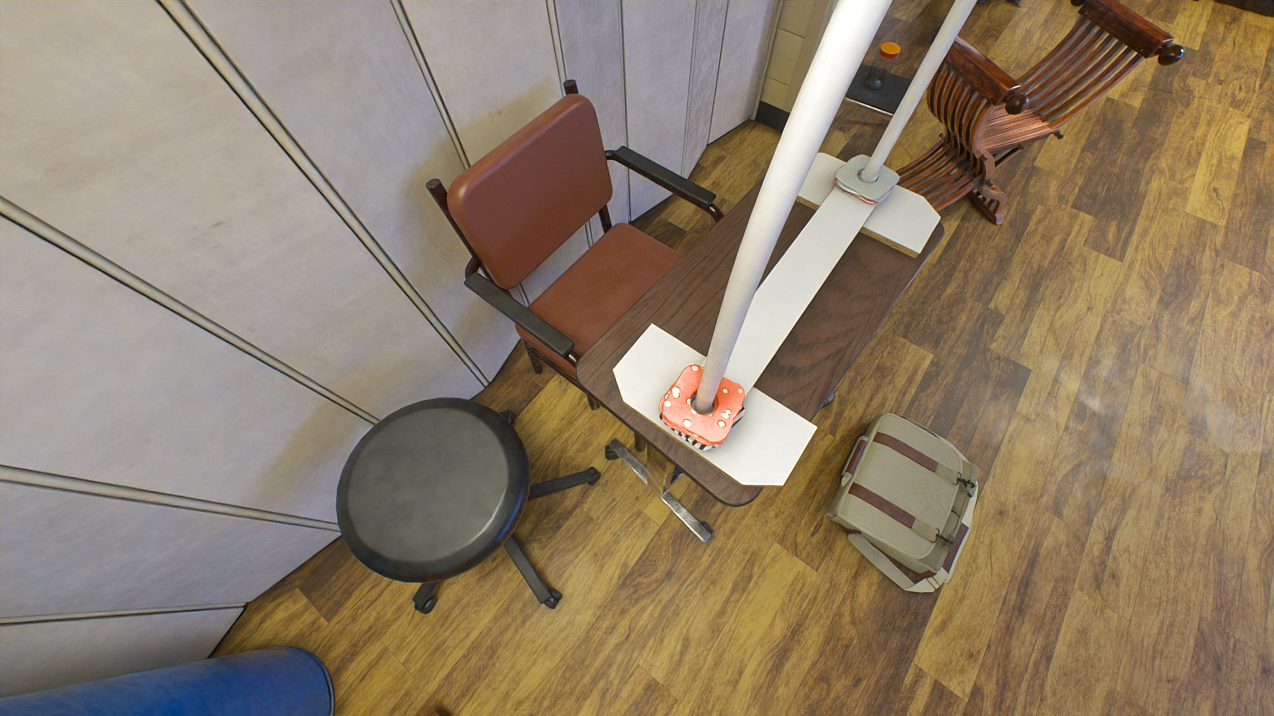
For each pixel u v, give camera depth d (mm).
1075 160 2104
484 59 935
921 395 1589
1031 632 1268
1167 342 1673
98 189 596
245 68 616
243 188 703
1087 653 1245
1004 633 1267
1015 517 1405
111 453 750
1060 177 2056
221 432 907
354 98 769
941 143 1755
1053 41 2527
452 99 948
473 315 1342
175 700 855
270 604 1317
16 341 604
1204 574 1329
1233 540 1369
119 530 834
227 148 656
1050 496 1432
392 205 925
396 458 974
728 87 1945
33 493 686
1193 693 1203
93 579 872
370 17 742
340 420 1186
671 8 1312
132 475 791
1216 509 1410
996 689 1210
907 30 2588
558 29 1006
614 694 1213
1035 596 1308
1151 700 1197
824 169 985
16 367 613
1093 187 2027
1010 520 1401
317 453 1157
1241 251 1858
